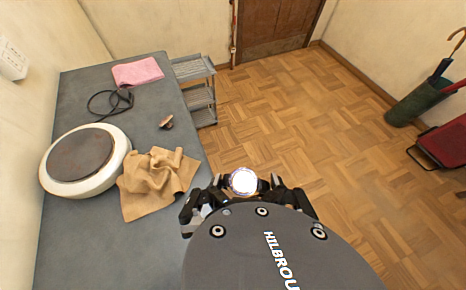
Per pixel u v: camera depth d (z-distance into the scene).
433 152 1.381
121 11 1.331
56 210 0.441
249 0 1.620
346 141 1.603
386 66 1.765
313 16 2.029
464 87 1.340
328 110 1.795
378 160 1.505
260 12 1.758
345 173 1.442
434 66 1.452
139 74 0.702
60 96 0.645
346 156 1.523
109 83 0.683
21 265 0.358
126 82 0.653
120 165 0.448
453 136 1.242
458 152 1.245
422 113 1.509
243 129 1.664
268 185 0.258
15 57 0.478
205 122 1.620
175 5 1.432
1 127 0.413
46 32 0.718
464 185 1.396
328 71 2.118
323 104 1.838
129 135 0.559
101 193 0.463
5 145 0.408
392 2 1.566
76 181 0.409
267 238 0.059
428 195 1.353
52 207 0.444
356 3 1.832
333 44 2.218
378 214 1.279
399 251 1.160
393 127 1.689
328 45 2.284
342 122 1.716
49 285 0.365
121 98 0.642
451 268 1.115
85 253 0.394
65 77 0.700
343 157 1.518
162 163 0.445
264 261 0.051
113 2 1.273
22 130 0.463
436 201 1.330
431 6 1.362
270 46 2.136
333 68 2.148
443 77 1.395
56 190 0.406
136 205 0.436
